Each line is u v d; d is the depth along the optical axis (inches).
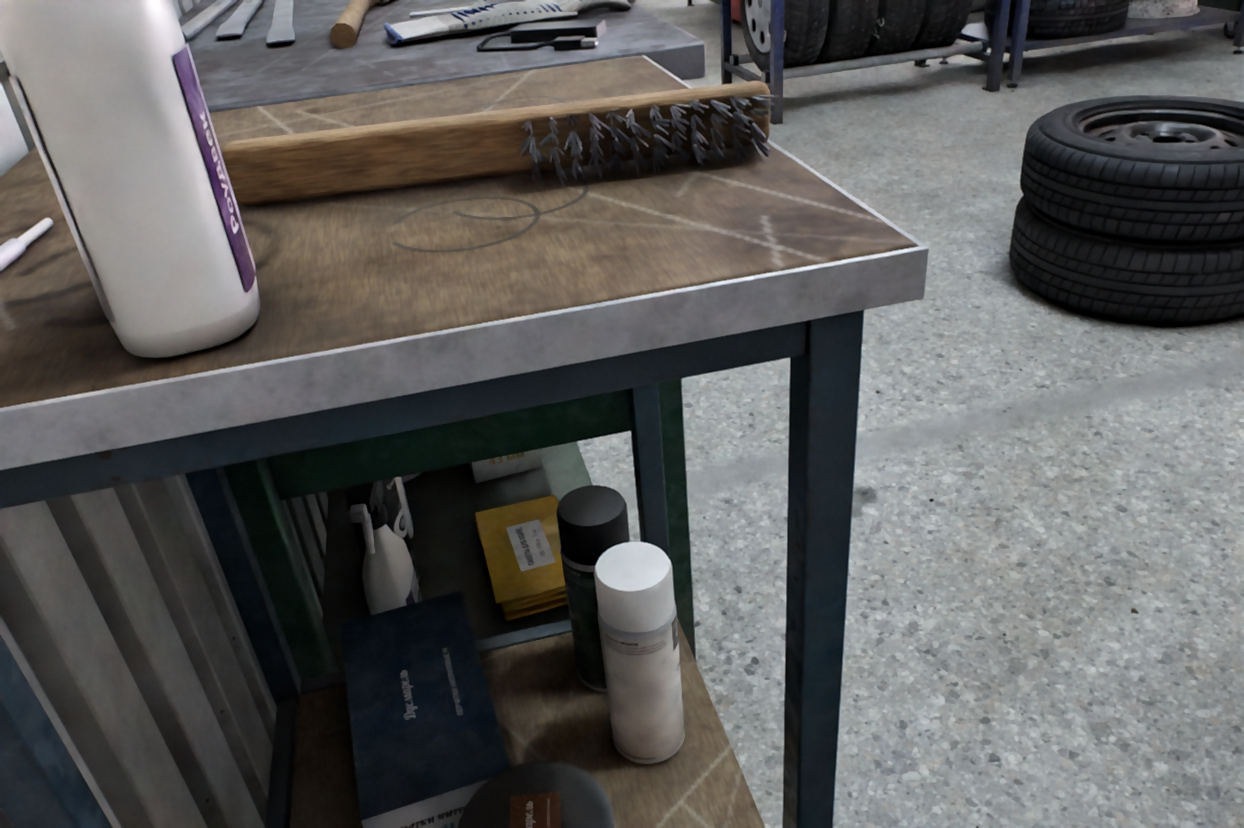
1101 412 71.68
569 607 34.33
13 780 16.47
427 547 53.08
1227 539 58.56
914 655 52.59
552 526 51.90
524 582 48.14
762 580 58.82
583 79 26.87
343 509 56.86
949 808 44.38
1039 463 66.82
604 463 71.27
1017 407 73.22
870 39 150.69
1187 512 61.03
